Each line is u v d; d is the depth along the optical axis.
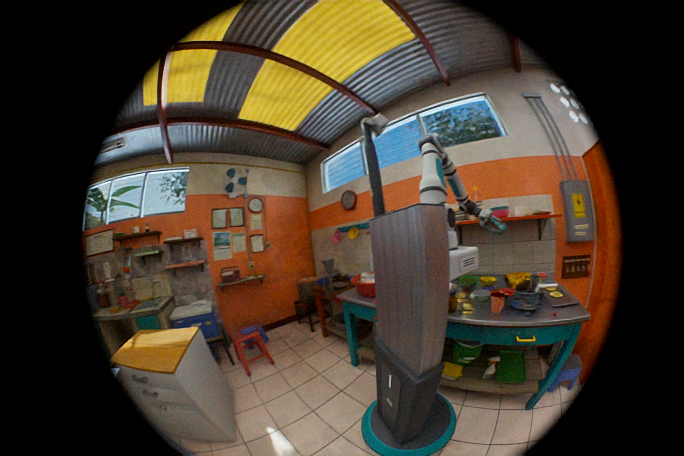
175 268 1.195
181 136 0.865
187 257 1.342
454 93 0.894
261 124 1.409
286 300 2.421
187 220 1.341
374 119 0.566
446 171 0.600
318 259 2.762
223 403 0.530
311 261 2.840
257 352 1.533
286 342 1.827
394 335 0.452
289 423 0.627
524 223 0.787
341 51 0.639
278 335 1.998
